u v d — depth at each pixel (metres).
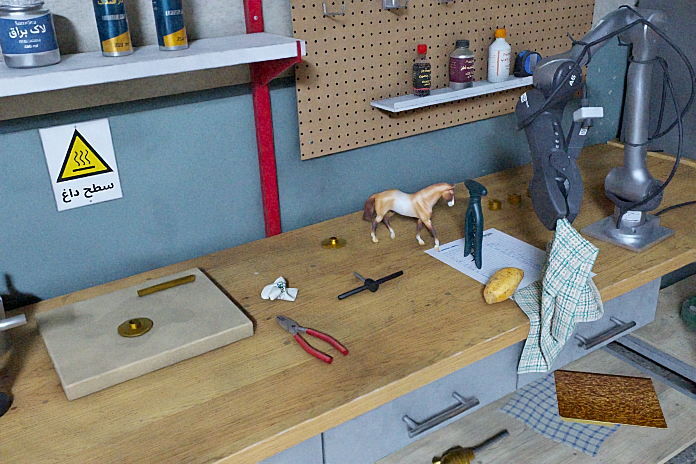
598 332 1.379
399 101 1.611
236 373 1.090
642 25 1.278
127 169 1.370
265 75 1.414
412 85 1.673
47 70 1.066
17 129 1.235
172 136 1.399
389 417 1.106
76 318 1.214
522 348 1.250
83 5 1.227
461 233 1.561
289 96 1.519
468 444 1.896
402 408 1.117
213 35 1.377
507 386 1.264
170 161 1.415
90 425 0.987
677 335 2.357
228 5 1.374
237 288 1.357
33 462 0.922
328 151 1.600
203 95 1.407
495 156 1.953
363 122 1.628
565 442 1.888
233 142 1.480
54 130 1.268
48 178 1.292
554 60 1.238
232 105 1.450
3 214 1.269
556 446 1.876
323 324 1.218
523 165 1.992
